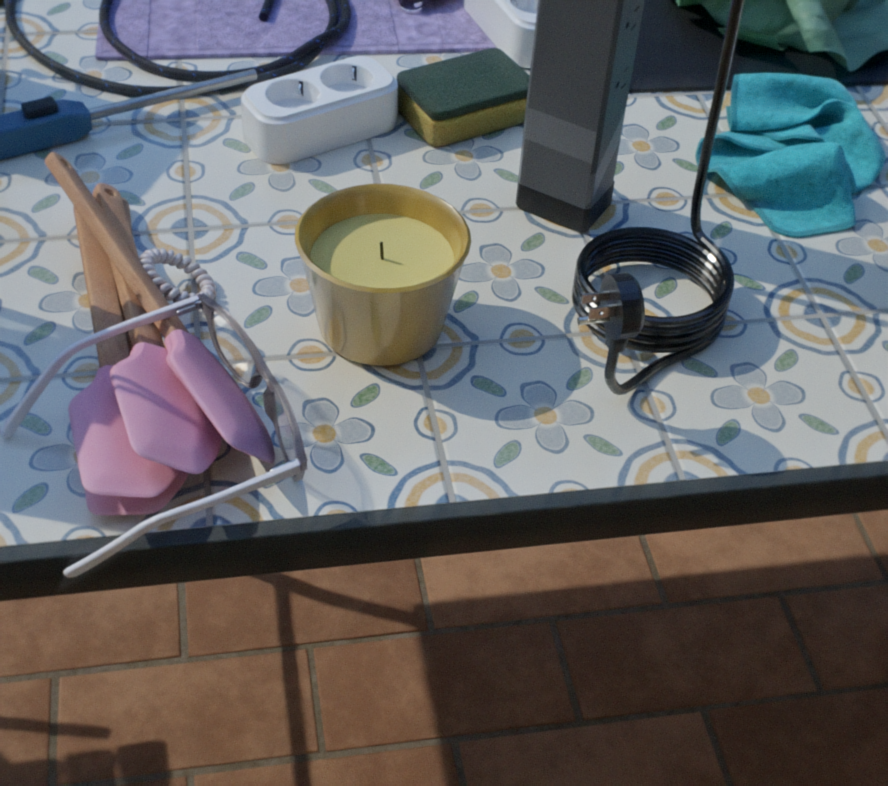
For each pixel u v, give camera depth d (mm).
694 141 1047
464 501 773
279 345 858
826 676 1582
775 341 884
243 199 965
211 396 760
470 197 980
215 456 756
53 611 1593
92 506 744
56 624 1581
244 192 971
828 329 896
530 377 848
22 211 943
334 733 1495
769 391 850
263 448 763
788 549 1716
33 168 979
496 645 1589
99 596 1612
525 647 1589
